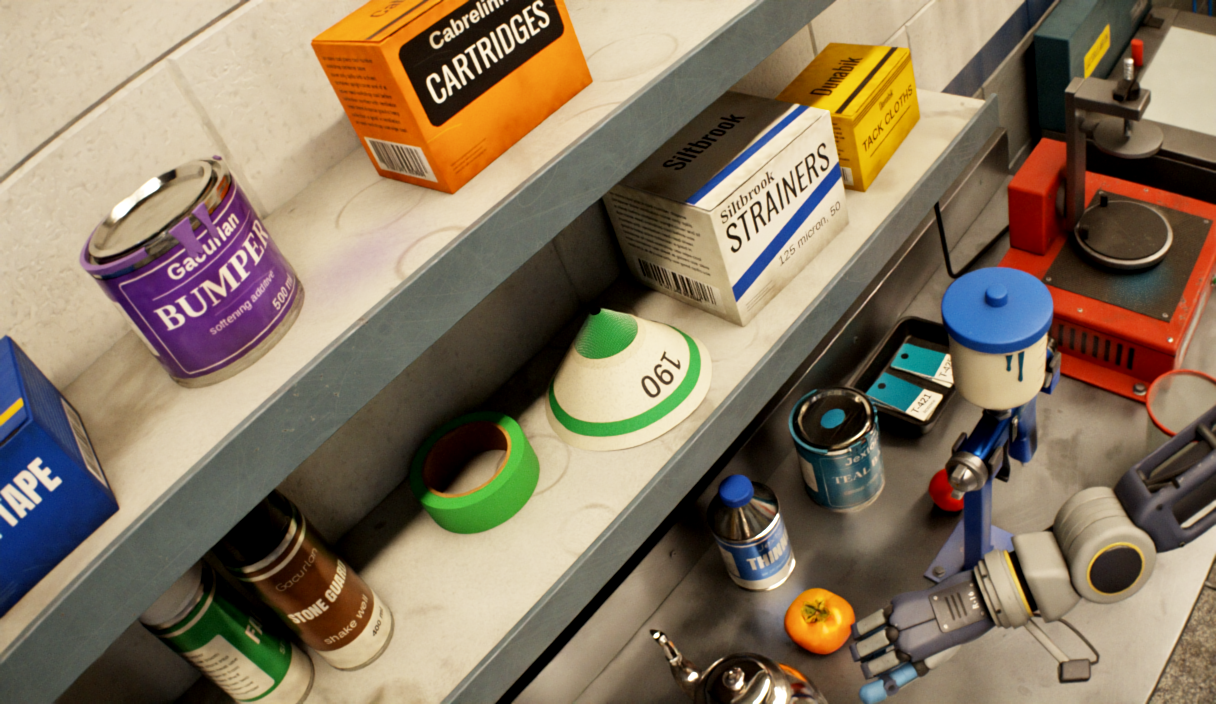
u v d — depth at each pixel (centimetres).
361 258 53.6
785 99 89.5
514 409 82.0
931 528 108.7
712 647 106.6
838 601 100.4
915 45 120.5
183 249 44.0
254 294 48.0
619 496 70.9
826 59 93.3
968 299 79.0
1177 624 87.7
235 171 60.7
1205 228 116.9
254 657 60.6
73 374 55.9
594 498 71.5
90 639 39.5
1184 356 112.2
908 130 94.0
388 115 53.8
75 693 61.5
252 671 60.7
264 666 61.4
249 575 57.0
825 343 123.6
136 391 51.4
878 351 128.3
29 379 44.1
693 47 57.9
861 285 82.8
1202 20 163.2
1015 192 120.0
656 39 63.6
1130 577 60.1
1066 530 64.2
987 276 80.4
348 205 59.5
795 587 109.1
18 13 45.5
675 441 73.3
